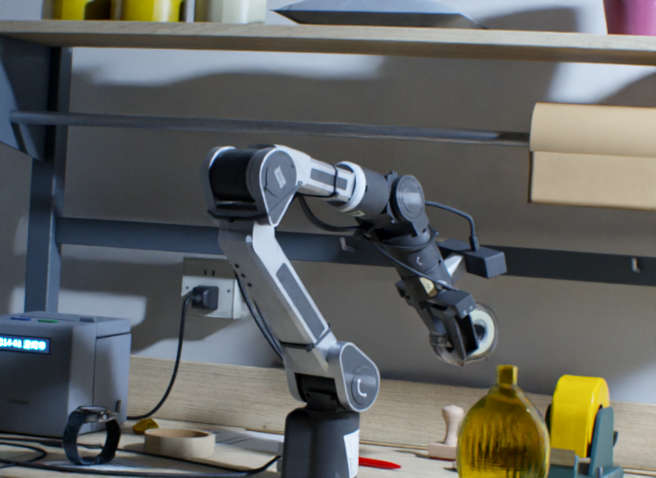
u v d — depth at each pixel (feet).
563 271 7.255
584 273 7.225
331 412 6.239
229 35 7.011
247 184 5.773
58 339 7.074
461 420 7.532
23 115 7.600
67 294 8.283
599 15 7.370
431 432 7.580
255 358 7.970
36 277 8.044
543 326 7.511
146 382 8.032
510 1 7.500
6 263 8.389
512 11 7.499
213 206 5.931
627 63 6.987
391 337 7.747
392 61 7.693
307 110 7.837
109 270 8.203
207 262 7.912
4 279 8.396
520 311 7.543
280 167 5.784
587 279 7.222
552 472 6.394
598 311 7.426
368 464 6.884
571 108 6.718
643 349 7.366
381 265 7.525
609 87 7.369
